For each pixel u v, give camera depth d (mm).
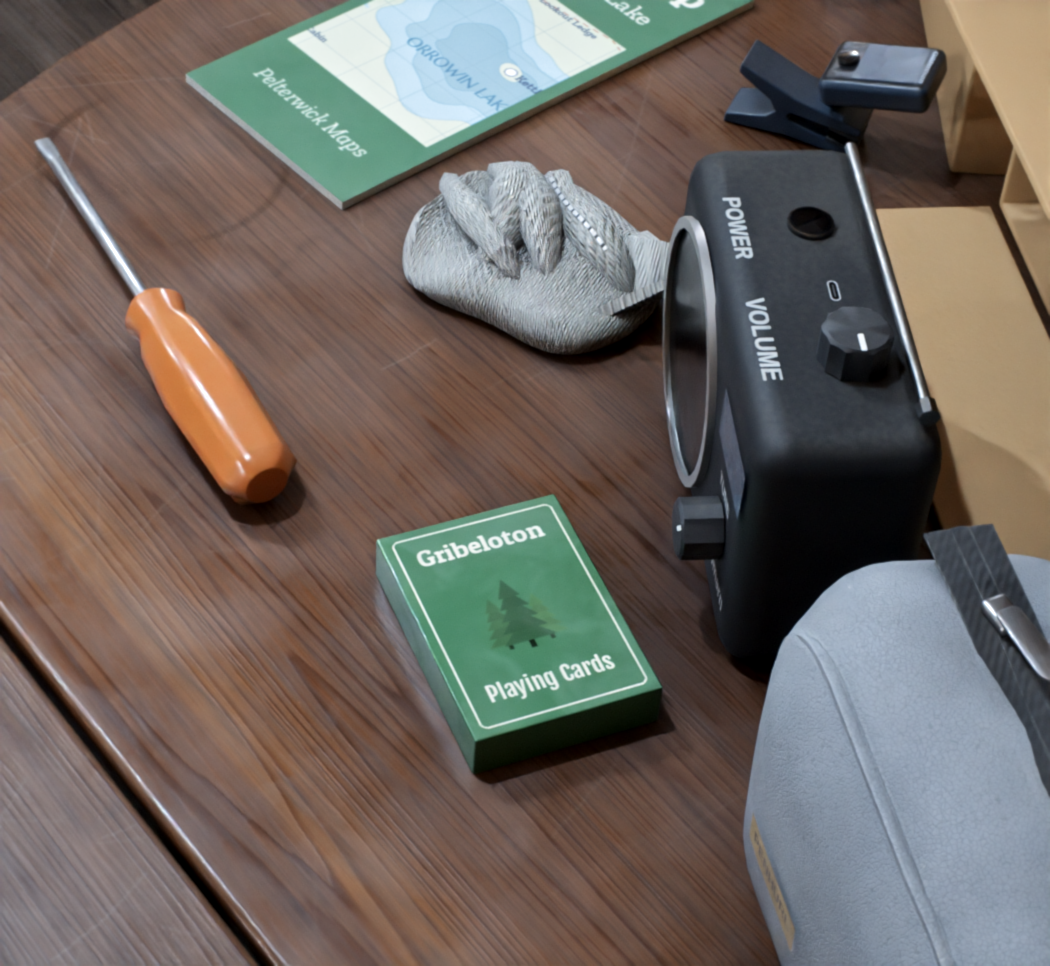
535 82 1025
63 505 851
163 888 746
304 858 756
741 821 777
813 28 1072
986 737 621
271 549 843
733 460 776
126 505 853
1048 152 763
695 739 798
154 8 1052
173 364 864
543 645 798
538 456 881
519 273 917
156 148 987
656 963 738
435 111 1008
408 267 935
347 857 758
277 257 946
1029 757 619
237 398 852
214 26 1046
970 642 642
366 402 895
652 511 866
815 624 665
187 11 1052
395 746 788
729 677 817
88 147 985
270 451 839
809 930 655
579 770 786
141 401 888
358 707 798
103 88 1012
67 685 797
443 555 822
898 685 635
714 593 818
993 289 955
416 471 872
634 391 907
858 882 621
